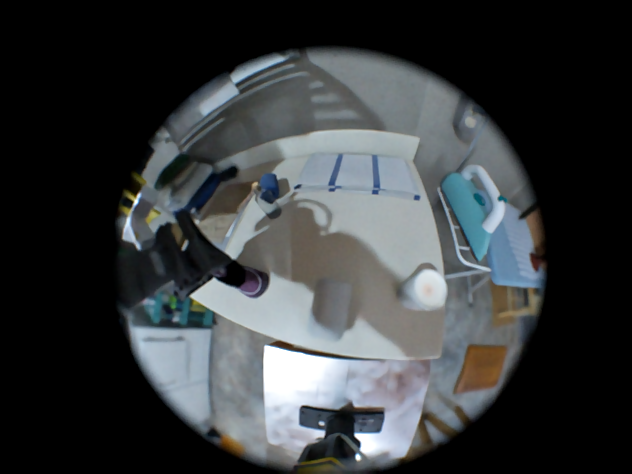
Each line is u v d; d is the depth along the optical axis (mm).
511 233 199
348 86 174
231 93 93
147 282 61
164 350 475
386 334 193
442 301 143
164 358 448
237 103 197
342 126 300
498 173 211
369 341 193
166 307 740
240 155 393
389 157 327
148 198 62
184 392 501
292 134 339
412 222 258
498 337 639
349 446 89
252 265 272
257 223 315
